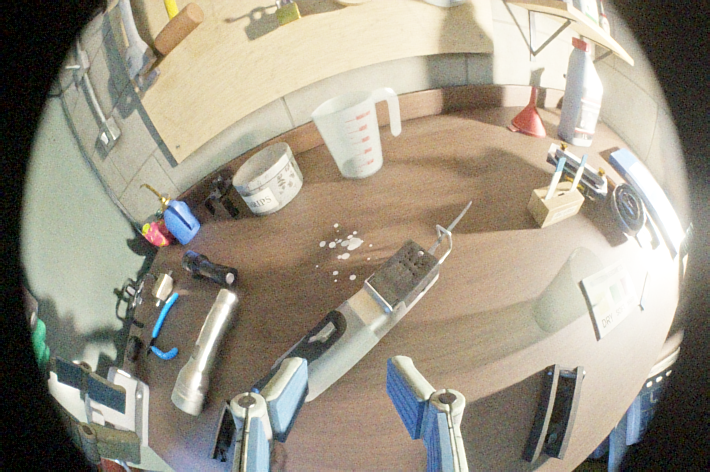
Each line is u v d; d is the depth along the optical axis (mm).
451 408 56
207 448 131
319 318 211
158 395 179
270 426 62
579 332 110
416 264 175
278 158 313
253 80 322
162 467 211
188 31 164
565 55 228
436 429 50
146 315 303
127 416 118
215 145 424
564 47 210
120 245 436
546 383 99
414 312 188
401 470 106
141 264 537
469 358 147
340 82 374
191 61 244
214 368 199
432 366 154
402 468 107
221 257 323
